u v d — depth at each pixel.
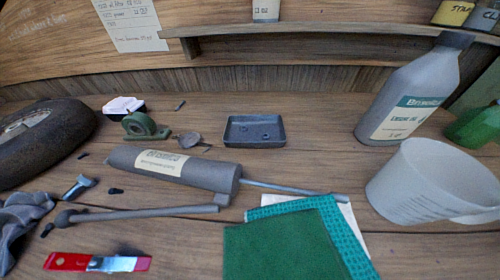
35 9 0.347
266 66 0.469
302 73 0.476
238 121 0.374
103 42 0.427
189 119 0.406
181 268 0.164
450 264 0.151
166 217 0.209
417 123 0.248
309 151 0.299
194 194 0.236
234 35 0.399
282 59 0.437
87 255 0.137
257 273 0.147
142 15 0.371
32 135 0.246
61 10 0.357
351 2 0.323
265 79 0.503
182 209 0.190
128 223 0.203
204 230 0.195
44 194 0.219
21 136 0.238
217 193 0.202
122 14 0.369
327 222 0.178
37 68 0.500
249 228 0.181
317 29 0.287
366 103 0.443
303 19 0.358
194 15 0.368
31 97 0.635
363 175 0.251
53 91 0.601
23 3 0.328
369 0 0.315
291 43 0.402
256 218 0.193
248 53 0.432
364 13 0.335
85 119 0.344
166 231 0.195
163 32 0.311
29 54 0.455
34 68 0.499
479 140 0.264
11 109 0.570
